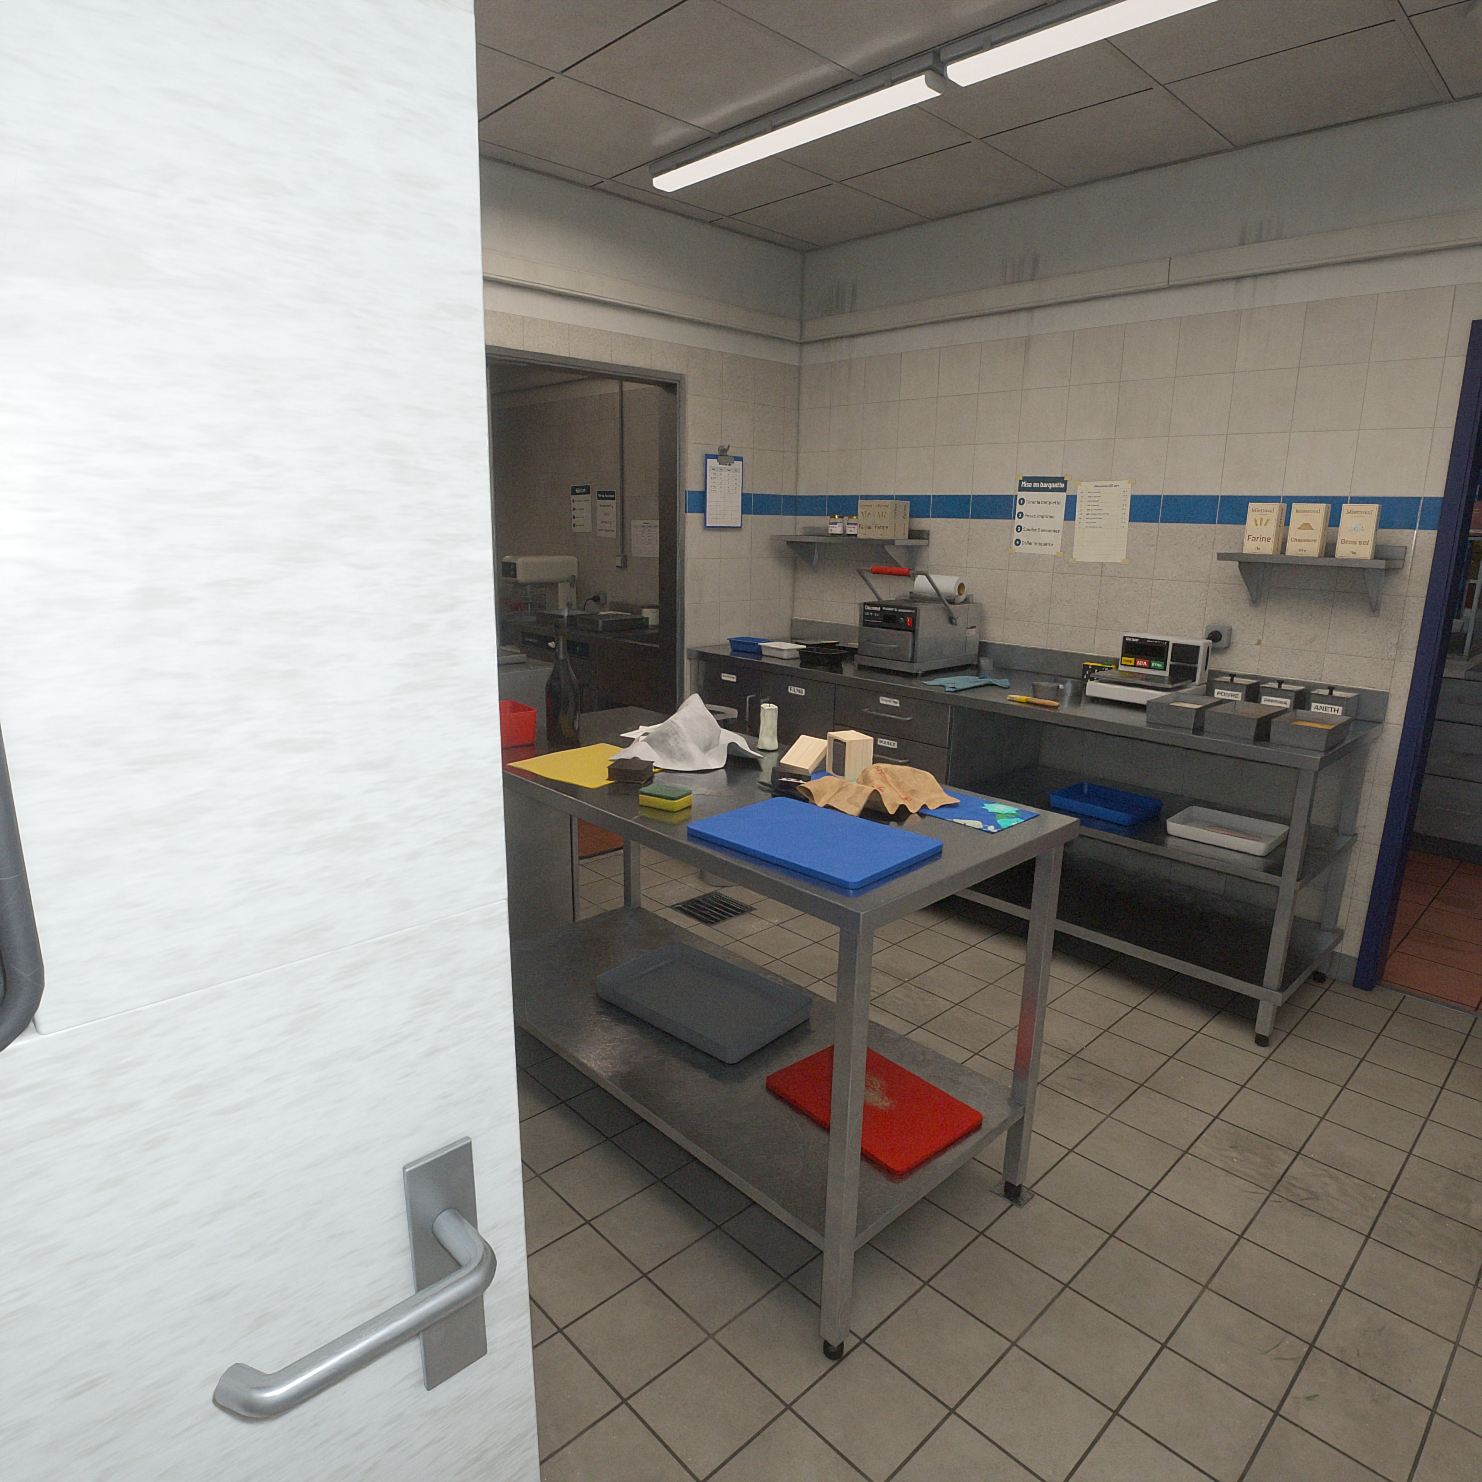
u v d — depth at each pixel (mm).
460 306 477
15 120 339
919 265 3861
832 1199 1585
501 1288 617
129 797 411
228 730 436
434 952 536
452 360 480
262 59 393
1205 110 2679
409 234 452
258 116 396
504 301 3336
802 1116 1963
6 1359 412
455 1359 592
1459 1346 1682
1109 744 3587
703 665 4206
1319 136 2776
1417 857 4326
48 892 395
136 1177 440
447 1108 561
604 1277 1839
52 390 364
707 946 2744
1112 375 3358
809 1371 1638
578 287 3481
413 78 439
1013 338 3612
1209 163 3011
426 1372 578
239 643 432
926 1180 1773
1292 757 2483
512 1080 592
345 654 469
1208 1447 1496
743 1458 1476
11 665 371
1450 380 2645
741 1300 1790
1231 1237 1963
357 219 434
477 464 500
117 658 398
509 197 3273
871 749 2125
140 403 386
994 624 3872
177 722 419
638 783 2072
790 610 4674
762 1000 2434
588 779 2090
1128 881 3467
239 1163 476
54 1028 405
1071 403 3486
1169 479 3271
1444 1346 1683
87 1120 421
